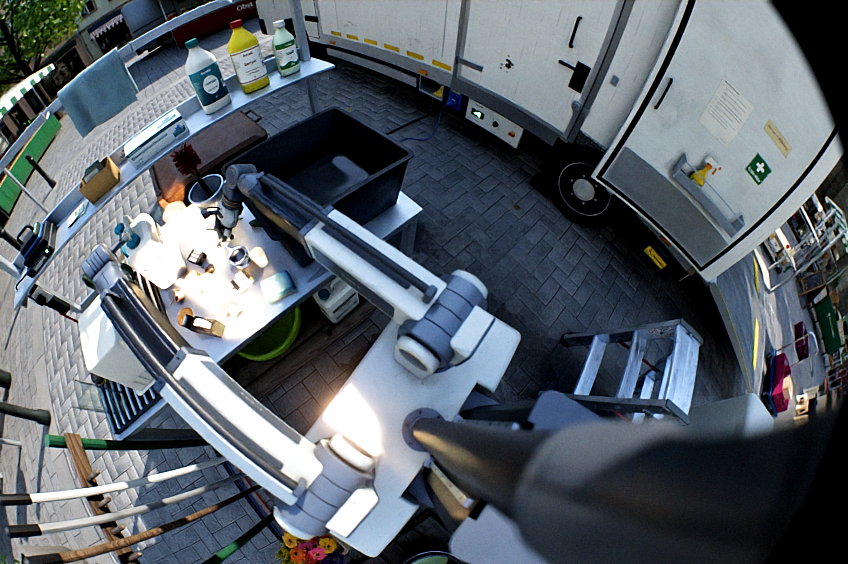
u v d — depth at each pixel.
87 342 0.528
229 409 0.344
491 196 2.029
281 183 0.580
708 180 0.702
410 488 0.500
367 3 1.785
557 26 0.966
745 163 0.452
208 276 0.830
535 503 0.063
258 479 0.319
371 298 0.507
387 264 0.447
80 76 0.345
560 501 0.053
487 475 0.115
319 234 0.508
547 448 0.079
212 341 0.795
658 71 0.605
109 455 1.234
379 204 0.908
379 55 2.222
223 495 1.199
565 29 0.944
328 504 0.316
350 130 0.939
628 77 0.858
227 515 1.143
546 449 0.079
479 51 1.502
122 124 3.356
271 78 0.765
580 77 1.097
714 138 0.554
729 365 1.202
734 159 0.504
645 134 0.880
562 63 1.093
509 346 0.576
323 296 1.240
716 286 0.975
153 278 0.804
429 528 1.030
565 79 1.191
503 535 0.208
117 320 0.323
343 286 1.283
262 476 0.322
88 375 1.491
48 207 2.617
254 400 0.408
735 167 0.518
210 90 0.624
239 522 1.129
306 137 0.943
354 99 2.731
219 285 0.880
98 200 0.574
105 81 0.412
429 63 1.908
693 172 0.760
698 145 0.656
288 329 1.407
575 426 0.081
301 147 0.959
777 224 0.382
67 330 1.664
